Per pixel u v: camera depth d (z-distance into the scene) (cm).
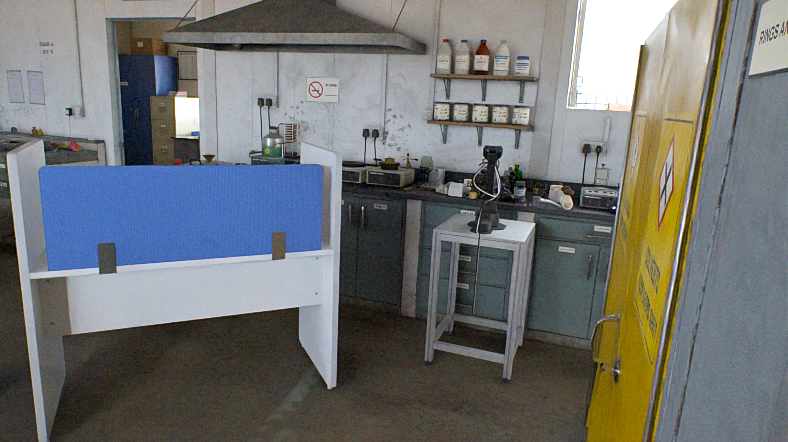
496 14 363.6
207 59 448.7
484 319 330.8
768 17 34.0
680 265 52.9
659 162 76.6
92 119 506.3
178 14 451.0
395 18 388.0
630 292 91.7
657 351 60.2
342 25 341.8
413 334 337.2
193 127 841.9
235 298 249.5
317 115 424.5
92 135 510.2
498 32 365.4
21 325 323.6
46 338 224.1
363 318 358.0
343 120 417.6
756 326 29.8
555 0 348.6
